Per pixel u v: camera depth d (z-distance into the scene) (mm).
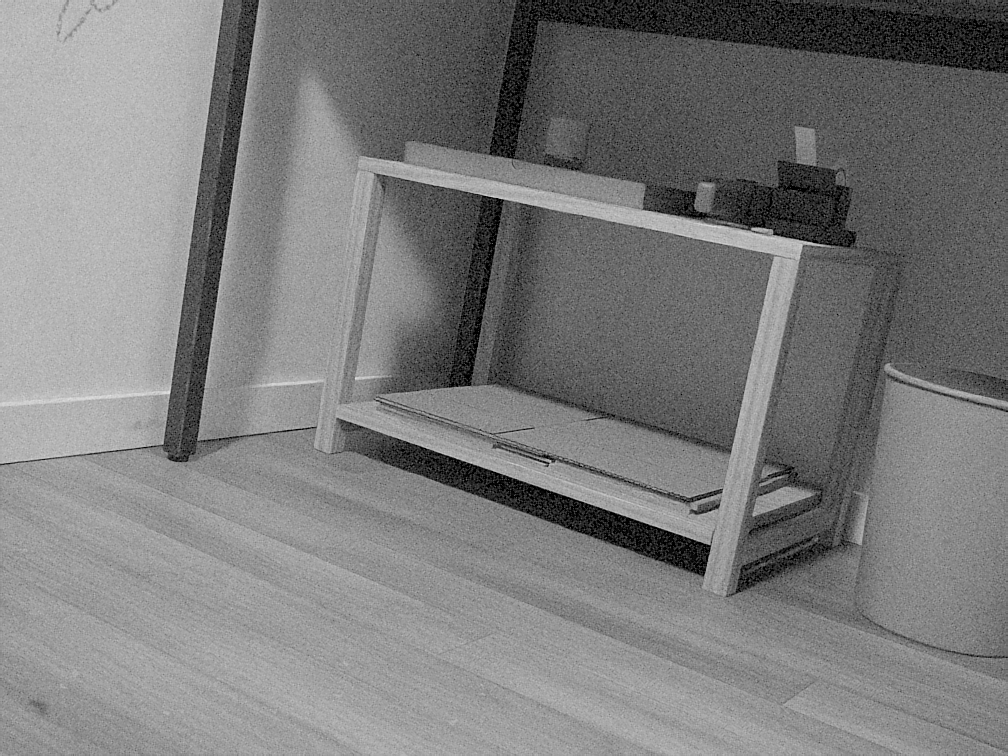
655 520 1473
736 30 1770
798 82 1791
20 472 1422
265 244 1710
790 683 1211
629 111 1937
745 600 1435
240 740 912
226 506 1434
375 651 1110
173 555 1252
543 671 1133
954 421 1343
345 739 941
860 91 1744
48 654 991
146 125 1500
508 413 1762
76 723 894
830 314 1783
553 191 1604
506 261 1989
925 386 1360
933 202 1698
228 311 1684
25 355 1439
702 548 1611
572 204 1511
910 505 1386
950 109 1681
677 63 1890
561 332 2022
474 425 1647
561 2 1919
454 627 1198
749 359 1851
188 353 1543
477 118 2033
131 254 1528
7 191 1369
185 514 1381
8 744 850
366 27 1769
